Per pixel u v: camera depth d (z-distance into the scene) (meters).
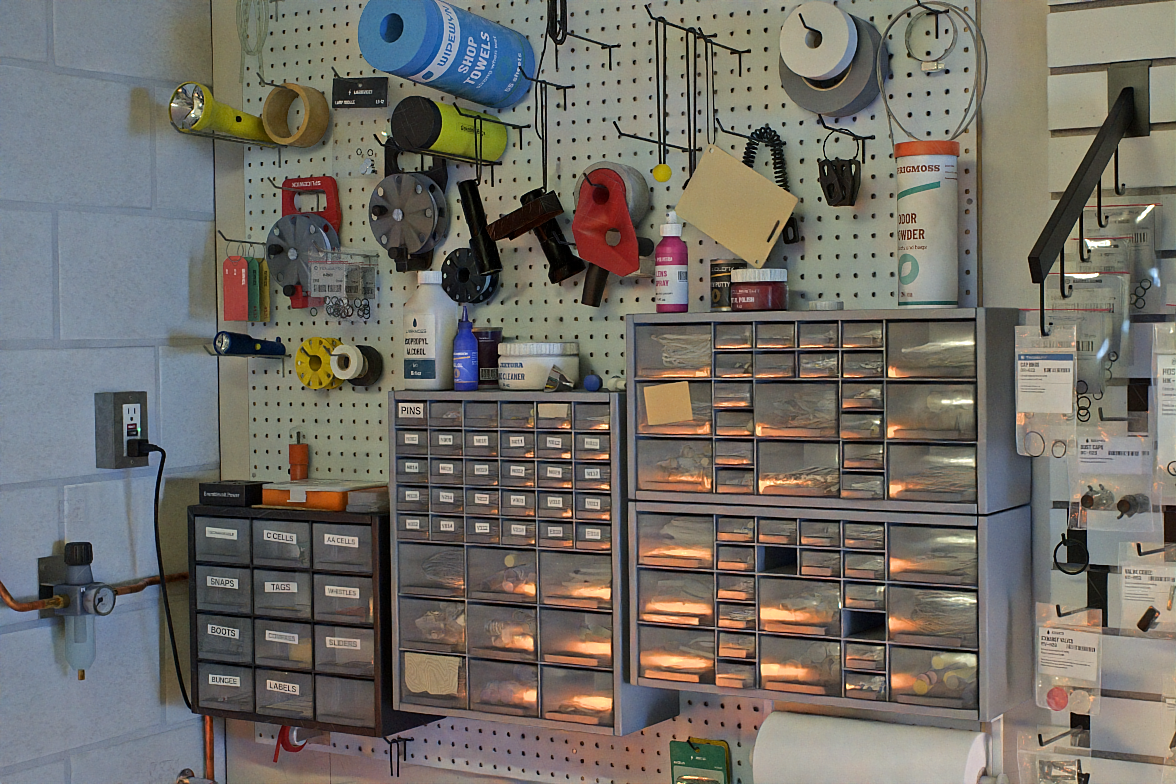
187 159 3.018
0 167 2.695
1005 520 2.264
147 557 2.946
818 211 2.485
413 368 2.664
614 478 2.478
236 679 2.843
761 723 2.556
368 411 2.894
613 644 2.488
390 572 2.713
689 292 2.591
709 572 2.552
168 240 2.982
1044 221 2.346
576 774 2.717
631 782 2.668
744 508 2.378
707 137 2.466
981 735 2.268
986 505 2.211
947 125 2.387
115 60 2.882
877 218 2.442
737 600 2.389
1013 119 2.362
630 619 2.472
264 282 2.955
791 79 2.431
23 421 2.734
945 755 2.245
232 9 3.037
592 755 2.701
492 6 2.747
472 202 2.631
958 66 2.377
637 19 2.619
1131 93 2.253
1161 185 2.250
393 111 2.848
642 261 2.549
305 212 2.915
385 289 2.868
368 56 2.526
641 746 2.657
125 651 2.909
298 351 2.905
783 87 2.437
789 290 2.511
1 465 2.700
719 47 2.554
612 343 2.659
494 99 2.679
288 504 2.797
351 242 2.900
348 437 2.916
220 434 3.083
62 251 2.795
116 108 2.886
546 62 2.701
